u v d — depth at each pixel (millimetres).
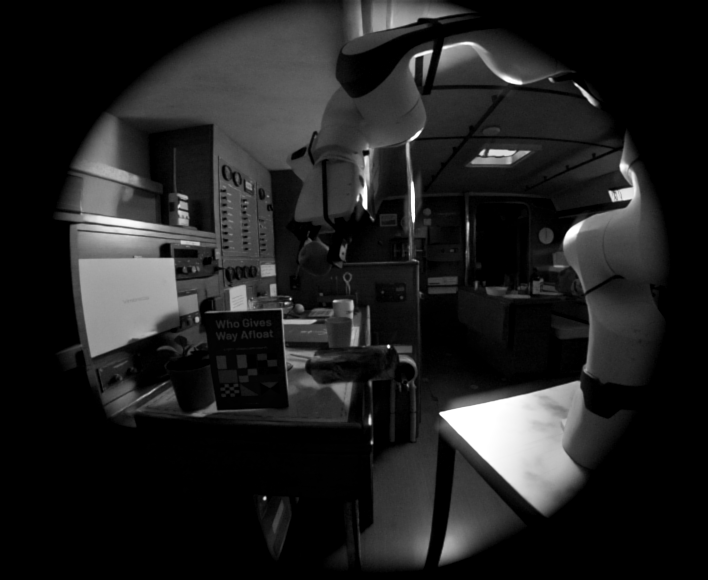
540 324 2038
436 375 2338
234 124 850
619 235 292
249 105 741
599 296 341
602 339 325
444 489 503
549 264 3888
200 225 853
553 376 2145
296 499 694
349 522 391
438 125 1805
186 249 675
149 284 515
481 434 433
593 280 351
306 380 560
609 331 315
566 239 416
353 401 470
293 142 1038
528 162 2571
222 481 367
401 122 400
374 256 3971
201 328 763
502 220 5260
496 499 1003
